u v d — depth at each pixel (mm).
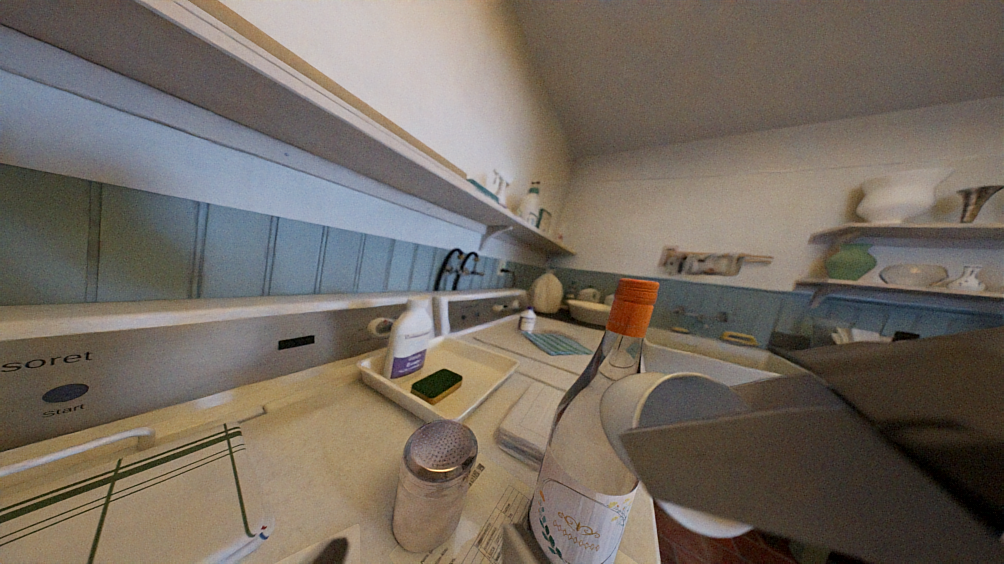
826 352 72
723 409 106
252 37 230
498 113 882
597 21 826
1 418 202
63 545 142
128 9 183
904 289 891
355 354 464
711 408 110
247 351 335
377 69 498
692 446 64
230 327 324
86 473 184
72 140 258
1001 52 767
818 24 754
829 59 856
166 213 320
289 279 455
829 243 1114
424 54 579
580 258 1754
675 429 68
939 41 759
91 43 224
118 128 278
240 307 339
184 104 303
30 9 195
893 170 1036
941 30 729
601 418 110
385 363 397
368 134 335
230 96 283
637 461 73
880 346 61
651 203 1522
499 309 900
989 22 696
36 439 212
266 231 410
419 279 742
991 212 913
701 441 63
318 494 212
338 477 230
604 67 1002
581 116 1324
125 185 290
